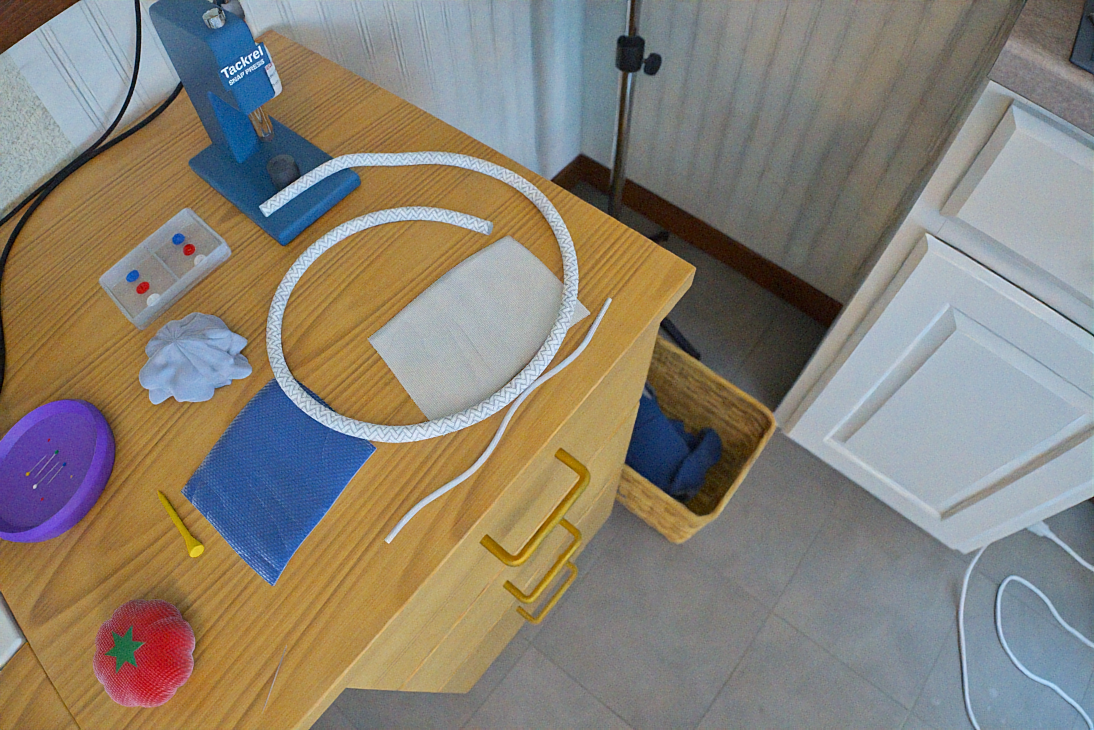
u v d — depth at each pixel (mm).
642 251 487
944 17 757
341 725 958
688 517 923
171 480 394
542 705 978
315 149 531
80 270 489
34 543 368
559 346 438
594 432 568
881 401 851
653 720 963
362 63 827
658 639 1030
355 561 369
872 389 845
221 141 510
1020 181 507
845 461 1005
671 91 1188
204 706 323
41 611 345
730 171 1234
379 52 840
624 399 595
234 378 420
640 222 1499
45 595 351
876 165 998
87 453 386
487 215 507
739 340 1329
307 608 354
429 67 937
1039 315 584
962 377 713
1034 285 584
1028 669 969
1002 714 934
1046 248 530
